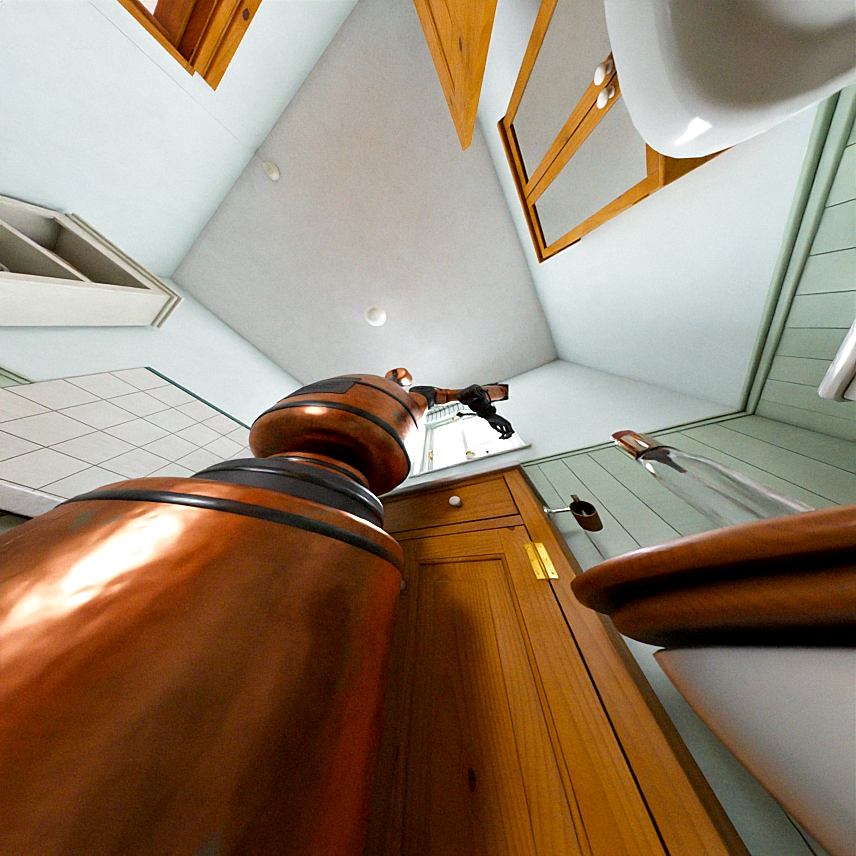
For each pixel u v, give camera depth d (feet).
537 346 5.580
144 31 2.207
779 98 0.555
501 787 0.669
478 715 0.807
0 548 0.412
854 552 0.256
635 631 0.445
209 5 2.274
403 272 4.699
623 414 3.036
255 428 1.255
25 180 2.686
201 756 0.282
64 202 3.042
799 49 0.502
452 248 4.358
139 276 3.482
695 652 0.345
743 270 1.679
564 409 3.780
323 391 1.350
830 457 1.641
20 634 0.300
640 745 0.620
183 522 0.475
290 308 5.393
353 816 0.372
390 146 3.528
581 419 3.359
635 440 0.661
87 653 0.300
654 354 2.896
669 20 0.505
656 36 0.526
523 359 5.849
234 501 0.541
